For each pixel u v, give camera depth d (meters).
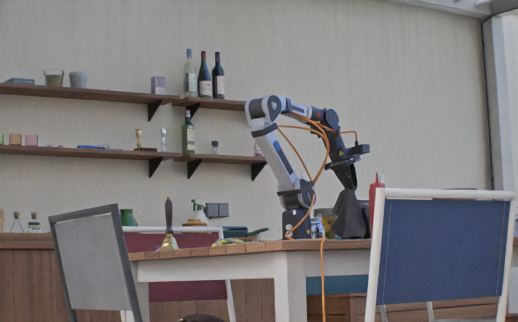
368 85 6.626
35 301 4.665
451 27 7.142
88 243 2.771
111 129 5.532
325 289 4.104
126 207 5.532
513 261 3.065
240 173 5.981
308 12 6.409
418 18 6.962
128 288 2.580
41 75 5.327
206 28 5.957
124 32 5.642
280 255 2.591
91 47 5.515
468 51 7.215
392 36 6.800
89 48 5.507
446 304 5.785
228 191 5.920
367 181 6.529
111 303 2.707
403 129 6.759
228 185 5.924
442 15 7.104
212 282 3.810
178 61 5.823
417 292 2.489
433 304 5.727
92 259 2.766
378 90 6.671
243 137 6.021
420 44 6.943
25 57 5.284
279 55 6.240
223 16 6.035
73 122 5.406
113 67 5.580
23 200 5.194
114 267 2.649
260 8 6.198
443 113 6.994
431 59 6.987
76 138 5.406
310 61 6.373
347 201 3.015
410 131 6.794
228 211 5.845
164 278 3.135
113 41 5.597
